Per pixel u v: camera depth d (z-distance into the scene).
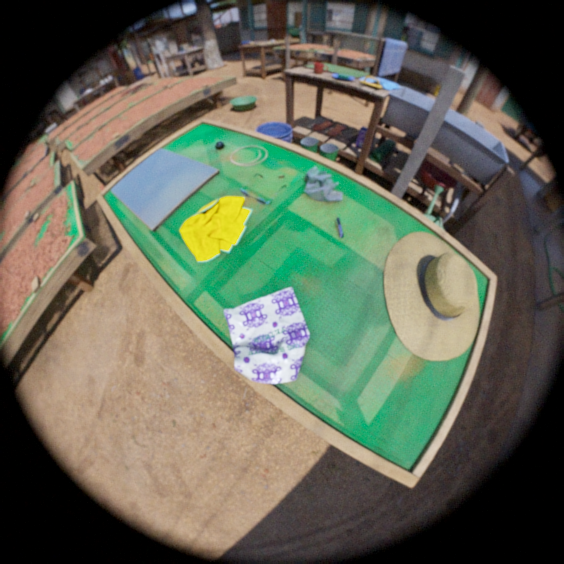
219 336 0.509
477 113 3.380
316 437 0.920
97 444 0.809
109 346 1.116
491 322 1.111
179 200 0.680
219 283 0.568
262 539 0.617
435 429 0.378
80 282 1.156
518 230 1.497
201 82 2.142
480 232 1.459
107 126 1.827
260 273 0.579
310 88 2.794
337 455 0.866
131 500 0.663
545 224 1.335
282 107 2.361
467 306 0.407
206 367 1.090
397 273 0.552
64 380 0.974
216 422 0.959
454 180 1.309
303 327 0.500
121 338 1.144
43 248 0.944
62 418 0.842
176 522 0.634
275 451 0.891
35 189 1.406
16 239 1.143
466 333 0.466
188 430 0.927
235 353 0.453
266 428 0.949
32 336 1.096
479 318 0.495
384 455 0.366
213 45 3.474
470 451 0.748
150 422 0.929
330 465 0.842
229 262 0.594
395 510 0.656
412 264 0.555
